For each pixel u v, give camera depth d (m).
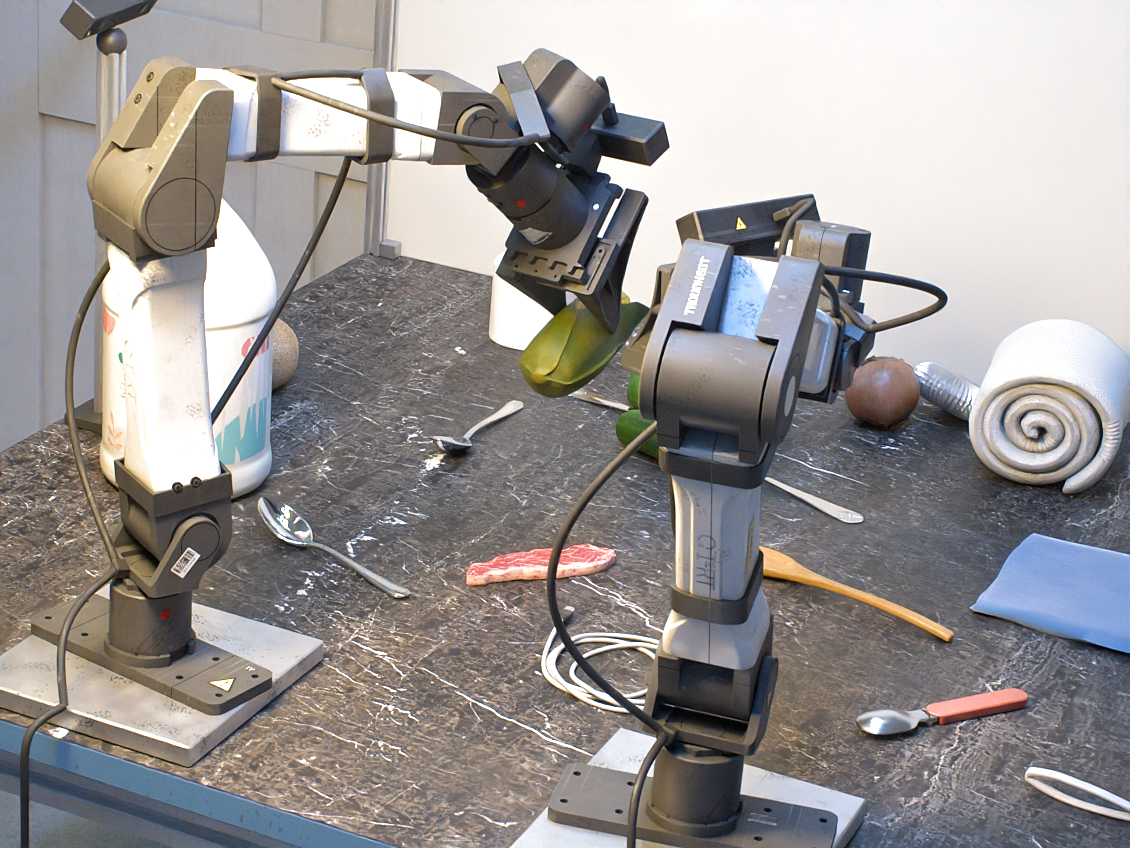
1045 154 2.559
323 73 1.814
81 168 3.588
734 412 1.555
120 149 1.798
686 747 1.736
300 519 2.202
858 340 1.804
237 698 1.879
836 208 2.672
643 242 2.779
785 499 2.361
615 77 2.729
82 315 1.923
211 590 2.093
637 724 1.943
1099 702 2.037
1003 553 2.288
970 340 2.658
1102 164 2.538
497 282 2.655
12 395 3.754
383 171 2.866
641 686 2.000
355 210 3.429
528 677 1.998
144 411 1.838
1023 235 2.596
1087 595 2.191
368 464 2.358
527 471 2.372
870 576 2.221
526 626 2.079
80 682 1.896
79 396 3.722
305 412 2.461
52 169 3.608
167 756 1.833
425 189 2.872
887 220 2.653
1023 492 2.422
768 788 1.834
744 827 1.763
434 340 2.671
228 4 3.404
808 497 2.356
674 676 1.728
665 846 1.750
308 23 3.349
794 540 2.278
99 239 2.323
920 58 2.581
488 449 2.413
